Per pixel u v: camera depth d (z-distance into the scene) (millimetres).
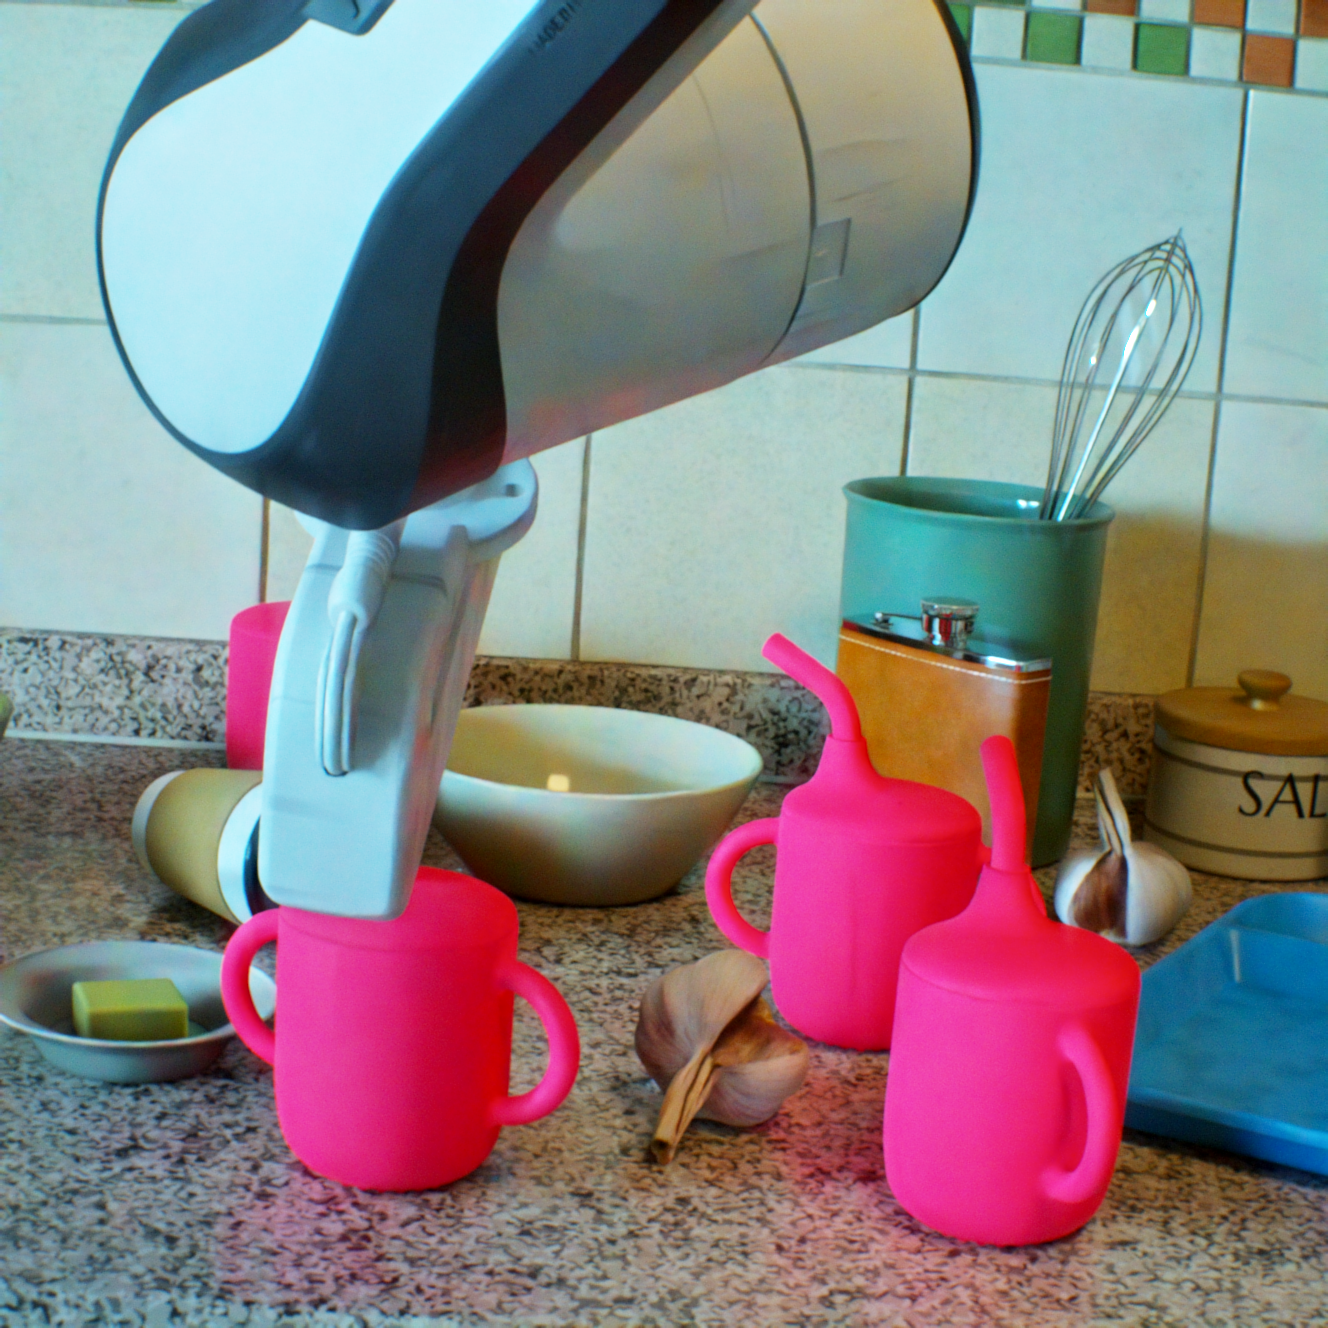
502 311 441
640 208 460
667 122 464
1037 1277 723
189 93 444
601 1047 883
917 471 1243
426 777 619
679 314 476
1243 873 1139
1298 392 1245
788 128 480
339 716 572
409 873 610
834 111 486
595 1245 726
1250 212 1226
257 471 462
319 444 449
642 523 1241
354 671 569
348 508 467
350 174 420
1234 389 1243
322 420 445
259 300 437
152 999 833
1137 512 1253
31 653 1224
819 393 1233
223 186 436
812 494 1243
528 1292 693
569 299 452
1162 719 1161
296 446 451
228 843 942
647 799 998
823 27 488
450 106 402
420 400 440
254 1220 723
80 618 1236
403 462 451
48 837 1072
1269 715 1155
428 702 595
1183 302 1233
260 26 426
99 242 475
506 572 1243
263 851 604
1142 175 1219
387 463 451
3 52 1178
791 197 483
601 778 1127
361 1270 697
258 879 928
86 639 1226
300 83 422
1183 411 1244
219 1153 767
